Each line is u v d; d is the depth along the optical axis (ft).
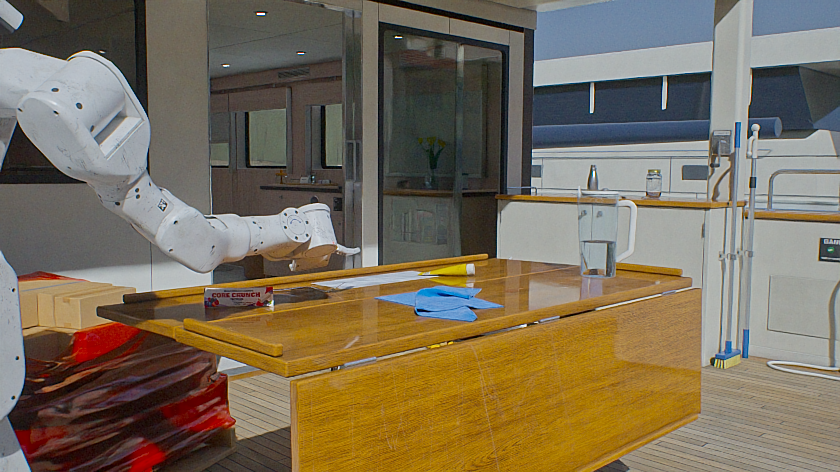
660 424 6.673
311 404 3.994
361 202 14.218
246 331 4.708
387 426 4.381
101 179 3.820
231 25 16.182
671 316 6.750
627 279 7.052
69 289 8.609
